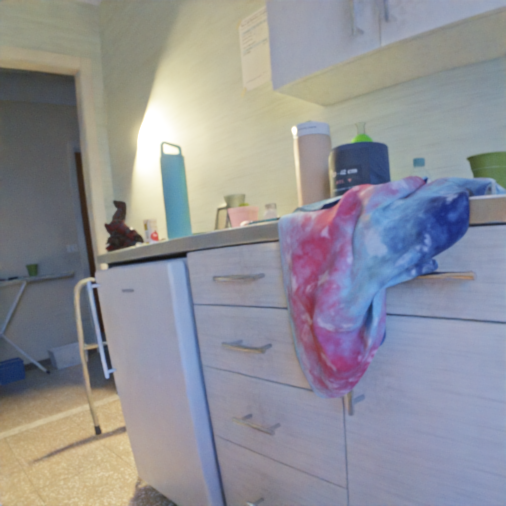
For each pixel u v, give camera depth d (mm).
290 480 925
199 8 1482
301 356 722
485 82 905
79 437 2015
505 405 548
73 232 3707
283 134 1381
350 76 995
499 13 662
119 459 1763
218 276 839
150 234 1401
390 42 808
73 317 3834
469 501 624
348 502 819
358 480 779
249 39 1356
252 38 1345
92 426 2153
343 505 827
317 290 611
